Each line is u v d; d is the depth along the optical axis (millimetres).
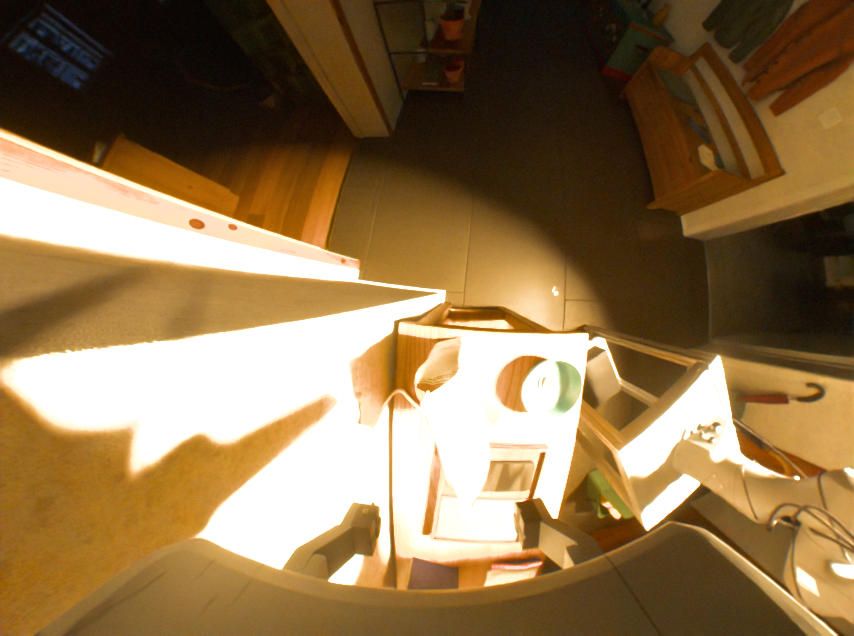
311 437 117
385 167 1259
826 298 929
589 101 1519
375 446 239
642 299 1170
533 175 1304
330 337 162
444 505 244
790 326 1193
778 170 573
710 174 795
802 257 1435
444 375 186
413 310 482
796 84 386
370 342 249
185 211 244
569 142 1388
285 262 580
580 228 1245
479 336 332
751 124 688
